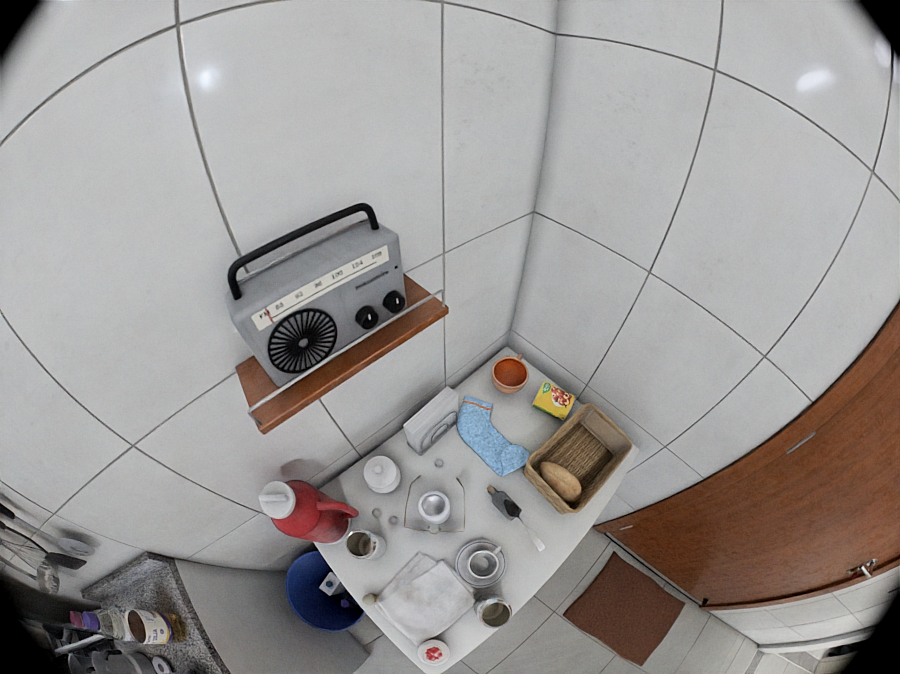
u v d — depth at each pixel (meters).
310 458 0.566
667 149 0.353
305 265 0.277
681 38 0.212
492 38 0.302
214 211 0.224
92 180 0.105
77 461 0.154
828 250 0.183
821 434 0.244
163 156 0.154
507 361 0.861
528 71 0.382
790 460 0.319
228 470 0.404
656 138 0.357
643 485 0.769
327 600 0.819
